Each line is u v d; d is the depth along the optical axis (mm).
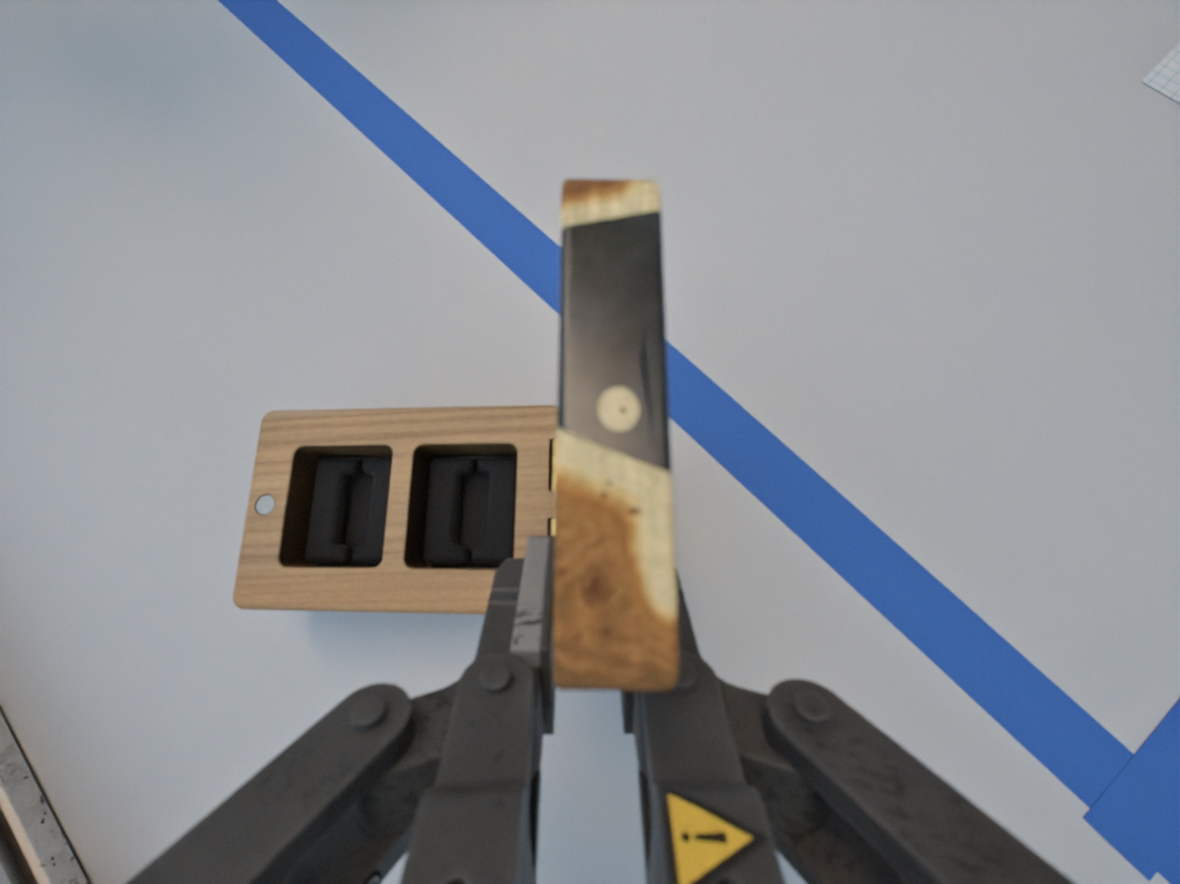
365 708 75
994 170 199
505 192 217
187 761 172
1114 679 153
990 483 171
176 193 233
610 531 51
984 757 152
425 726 79
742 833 56
